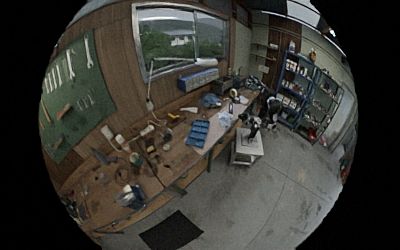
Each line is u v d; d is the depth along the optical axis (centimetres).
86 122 43.4
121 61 51.3
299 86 143.4
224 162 152.2
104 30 25.6
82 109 37.7
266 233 45.5
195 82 103.1
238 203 98.7
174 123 97.6
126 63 55.3
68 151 26.5
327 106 88.6
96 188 38.7
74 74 22.2
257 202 92.9
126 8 25.2
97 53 32.3
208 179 132.5
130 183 52.5
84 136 44.2
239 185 119.7
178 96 113.1
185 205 102.6
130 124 81.7
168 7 50.2
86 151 47.2
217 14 82.1
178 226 76.6
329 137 104.1
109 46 37.1
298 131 165.5
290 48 105.2
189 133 85.4
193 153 74.4
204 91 141.3
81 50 18.5
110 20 23.5
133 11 31.1
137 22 43.5
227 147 173.7
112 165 60.9
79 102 33.8
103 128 57.6
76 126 35.0
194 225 78.9
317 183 60.3
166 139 83.2
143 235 53.3
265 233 46.3
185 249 45.6
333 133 84.7
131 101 73.9
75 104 30.8
